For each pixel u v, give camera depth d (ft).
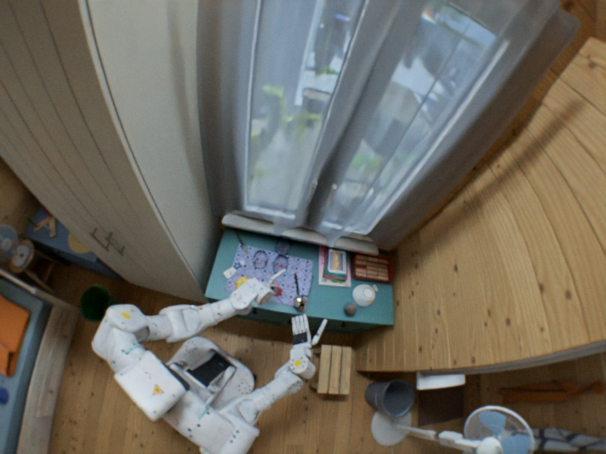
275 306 3.986
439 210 3.721
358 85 1.910
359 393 5.201
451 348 2.711
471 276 2.716
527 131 1.968
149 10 0.974
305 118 2.100
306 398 4.934
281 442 4.241
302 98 2.115
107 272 4.695
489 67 1.436
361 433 4.627
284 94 2.056
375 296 4.477
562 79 1.353
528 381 4.090
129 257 3.344
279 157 2.892
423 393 5.380
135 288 5.331
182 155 2.356
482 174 2.770
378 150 2.471
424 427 4.851
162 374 1.228
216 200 3.558
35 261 4.181
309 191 3.359
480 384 5.724
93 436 3.063
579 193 1.315
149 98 1.438
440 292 3.288
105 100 1.005
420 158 2.638
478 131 1.998
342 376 4.639
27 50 0.586
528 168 1.975
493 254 2.406
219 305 2.755
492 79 1.471
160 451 3.452
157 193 2.006
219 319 2.723
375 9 1.237
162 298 5.410
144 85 1.315
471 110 1.815
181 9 1.285
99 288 4.426
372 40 1.455
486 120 1.865
